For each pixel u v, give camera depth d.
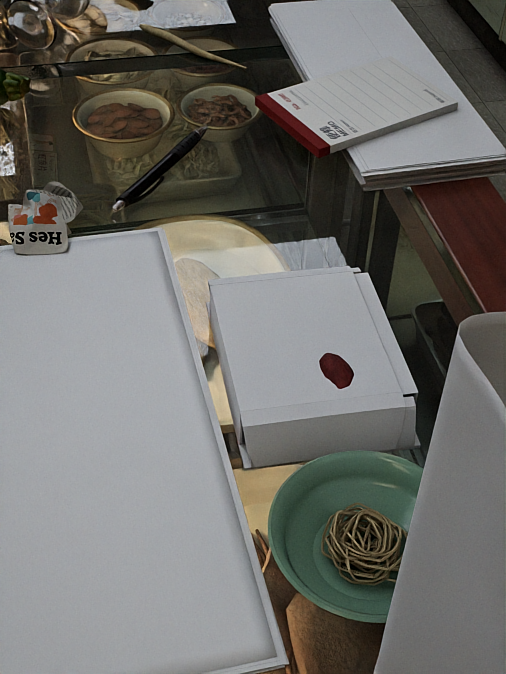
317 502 0.548
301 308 0.631
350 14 0.973
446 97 0.846
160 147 1.538
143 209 1.422
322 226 1.117
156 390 0.613
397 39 0.938
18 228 0.705
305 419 0.566
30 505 0.546
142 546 0.529
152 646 0.487
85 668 0.477
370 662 0.679
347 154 0.814
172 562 0.522
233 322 0.619
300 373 0.589
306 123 0.808
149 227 1.028
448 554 0.342
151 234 0.727
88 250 0.711
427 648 0.380
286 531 0.528
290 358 0.598
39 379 0.616
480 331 0.315
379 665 0.447
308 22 0.957
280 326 0.618
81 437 0.583
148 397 0.608
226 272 1.010
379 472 0.555
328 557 0.524
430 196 0.783
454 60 2.923
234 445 1.015
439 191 0.789
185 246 1.035
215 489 0.558
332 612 0.481
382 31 0.948
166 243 0.721
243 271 1.012
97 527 0.537
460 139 0.812
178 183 1.404
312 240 1.128
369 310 0.636
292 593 0.711
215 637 0.492
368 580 0.510
